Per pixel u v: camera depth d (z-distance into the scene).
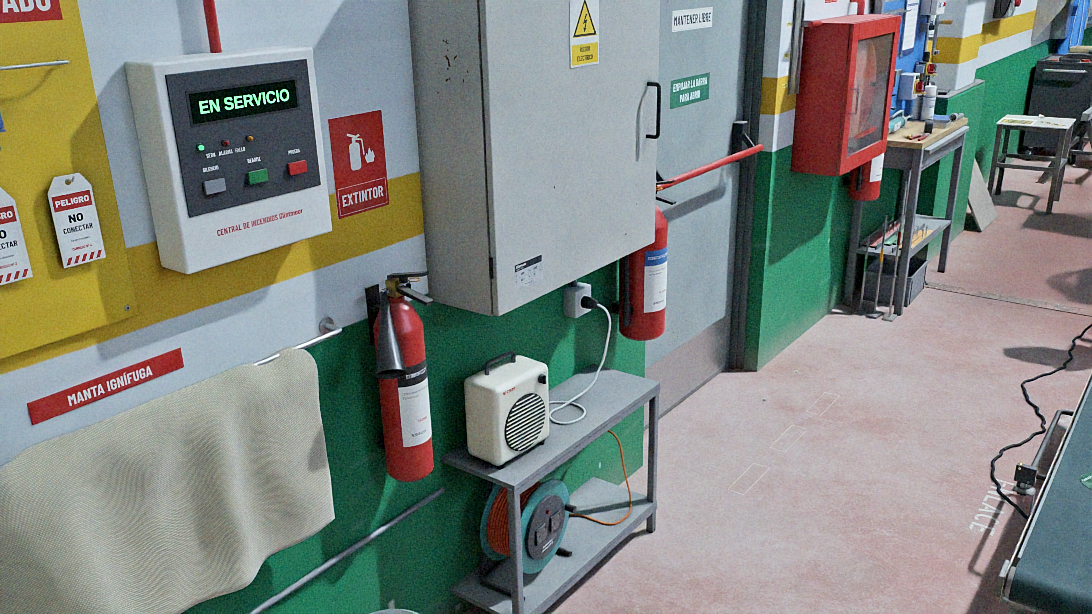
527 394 2.308
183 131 1.515
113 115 1.504
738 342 4.088
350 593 2.208
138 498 1.597
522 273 2.141
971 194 6.127
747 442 3.503
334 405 2.039
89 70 1.446
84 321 1.522
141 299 1.610
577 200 2.266
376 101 1.959
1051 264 5.430
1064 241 5.857
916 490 3.165
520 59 1.978
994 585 2.680
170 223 1.561
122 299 1.569
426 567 2.430
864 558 2.813
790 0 3.584
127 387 1.620
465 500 2.511
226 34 1.640
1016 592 2.204
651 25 2.381
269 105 1.639
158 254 1.619
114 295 1.556
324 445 1.921
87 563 1.514
